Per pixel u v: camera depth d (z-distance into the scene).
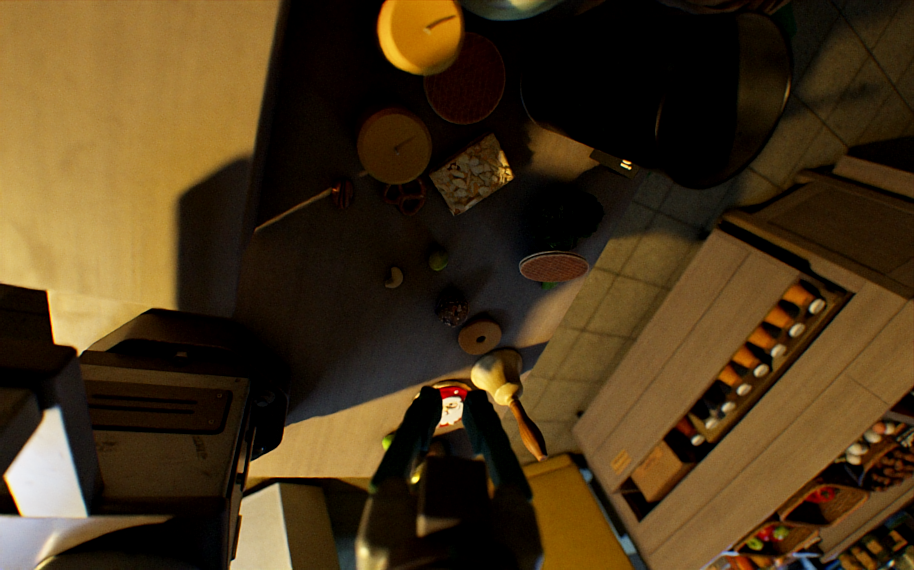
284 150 0.343
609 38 0.257
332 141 0.351
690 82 0.290
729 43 0.239
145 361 0.351
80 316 0.368
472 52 0.337
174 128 0.198
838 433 1.094
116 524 0.239
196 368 0.367
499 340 0.529
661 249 1.595
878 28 1.304
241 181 0.222
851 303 1.135
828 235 1.291
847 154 1.612
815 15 1.211
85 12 0.162
